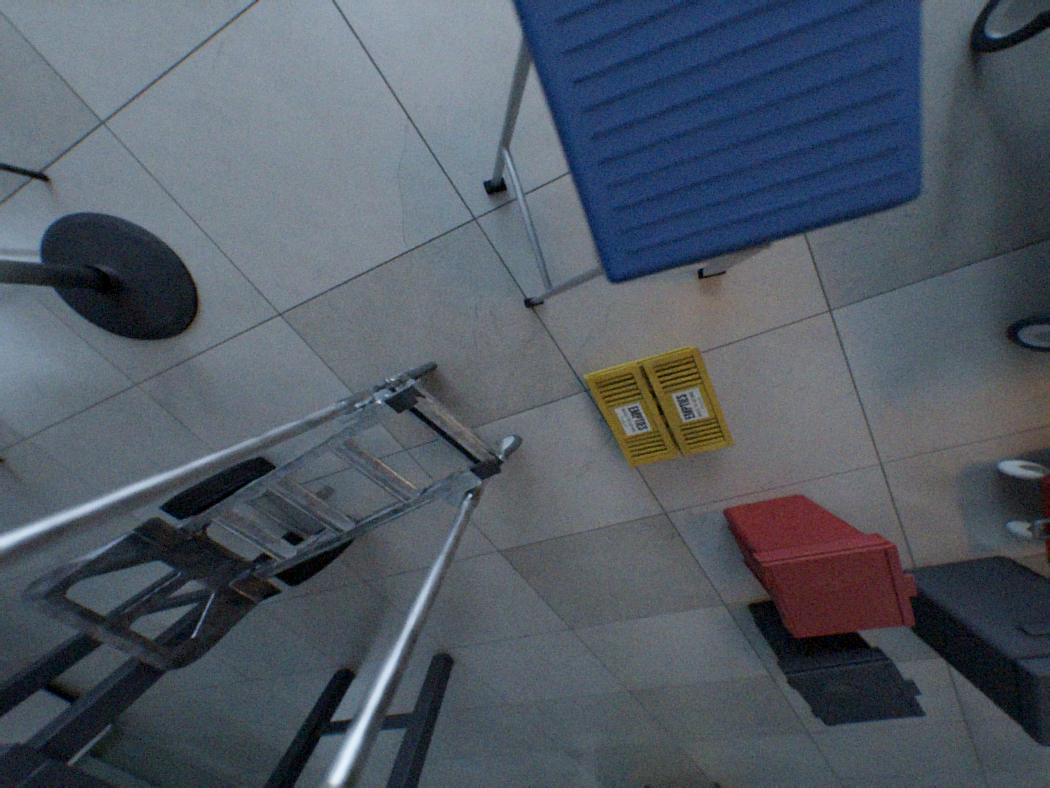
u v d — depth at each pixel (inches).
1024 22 18.40
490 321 30.31
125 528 46.98
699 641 46.73
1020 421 30.06
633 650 48.85
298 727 69.38
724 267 19.08
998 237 24.53
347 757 9.99
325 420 19.36
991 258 25.13
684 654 48.24
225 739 75.05
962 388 29.27
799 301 27.44
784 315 27.99
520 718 59.98
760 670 48.32
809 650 35.40
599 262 11.67
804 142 8.66
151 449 40.30
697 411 29.98
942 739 51.68
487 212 26.69
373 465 25.47
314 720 50.11
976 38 20.07
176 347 34.15
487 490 38.57
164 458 40.74
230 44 23.59
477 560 43.63
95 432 39.91
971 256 25.16
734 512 35.54
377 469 25.40
